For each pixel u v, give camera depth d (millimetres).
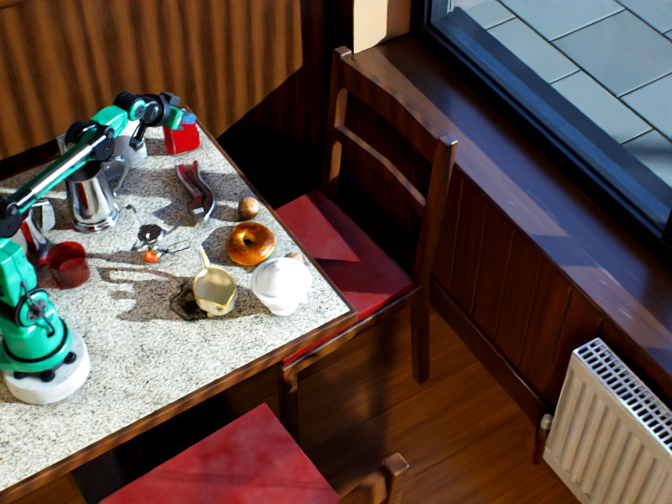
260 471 1994
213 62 2490
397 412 2609
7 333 1678
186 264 1980
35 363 1714
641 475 2025
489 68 2474
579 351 2061
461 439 2556
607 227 2215
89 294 1935
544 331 2361
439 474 2494
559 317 2274
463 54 2516
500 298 2485
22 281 1612
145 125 1747
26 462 1706
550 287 2253
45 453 1716
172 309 1908
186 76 2473
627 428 1999
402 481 1595
